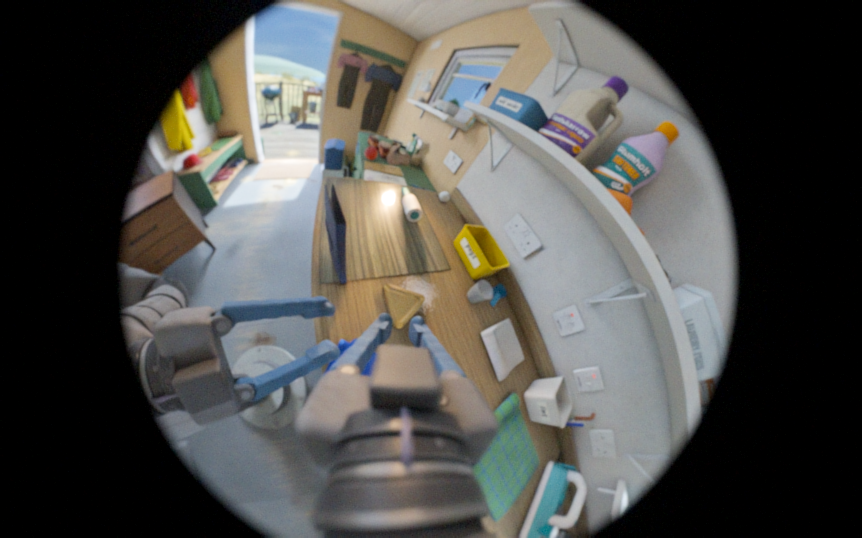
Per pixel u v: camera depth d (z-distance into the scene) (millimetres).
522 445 240
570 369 331
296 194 1302
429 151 862
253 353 559
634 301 195
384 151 763
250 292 728
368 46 633
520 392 345
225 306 66
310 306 143
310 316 142
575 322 329
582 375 289
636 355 172
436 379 57
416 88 881
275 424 422
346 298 286
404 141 1162
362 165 661
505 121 247
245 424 334
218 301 553
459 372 107
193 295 430
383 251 383
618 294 232
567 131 200
